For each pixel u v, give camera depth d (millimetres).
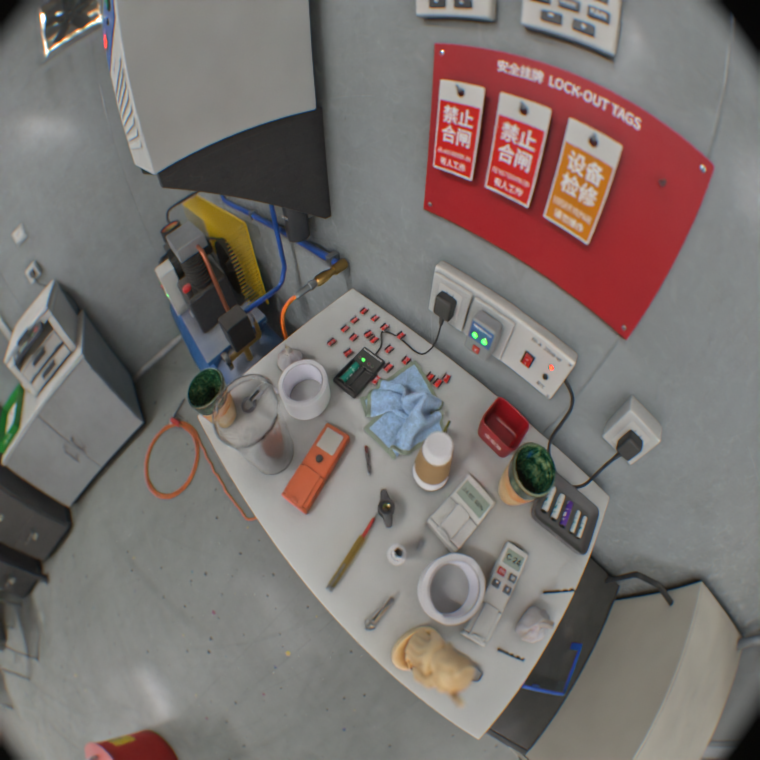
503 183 313
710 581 224
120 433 1305
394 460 510
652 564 397
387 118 393
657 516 356
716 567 210
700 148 88
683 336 220
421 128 367
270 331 1201
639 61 86
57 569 873
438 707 282
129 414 1319
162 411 1557
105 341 1368
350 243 687
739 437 158
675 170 130
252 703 765
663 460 314
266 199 513
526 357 446
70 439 992
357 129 449
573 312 364
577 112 188
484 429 494
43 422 801
